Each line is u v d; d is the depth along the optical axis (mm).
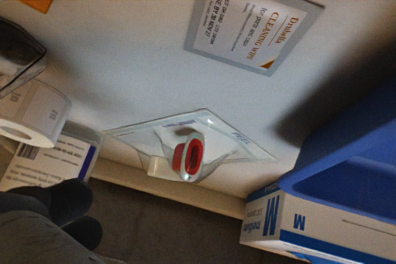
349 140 140
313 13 128
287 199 310
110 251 458
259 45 151
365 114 151
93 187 484
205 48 165
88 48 195
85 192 187
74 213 181
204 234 493
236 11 135
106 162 446
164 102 238
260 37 146
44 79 253
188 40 163
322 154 161
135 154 389
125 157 414
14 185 296
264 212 351
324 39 141
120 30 171
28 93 251
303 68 162
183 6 144
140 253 465
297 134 232
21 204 103
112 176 441
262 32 143
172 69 194
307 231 301
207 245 488
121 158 424
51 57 217
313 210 310
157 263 465
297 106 197
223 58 169
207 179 413
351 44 140
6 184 296
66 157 316
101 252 455
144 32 168
